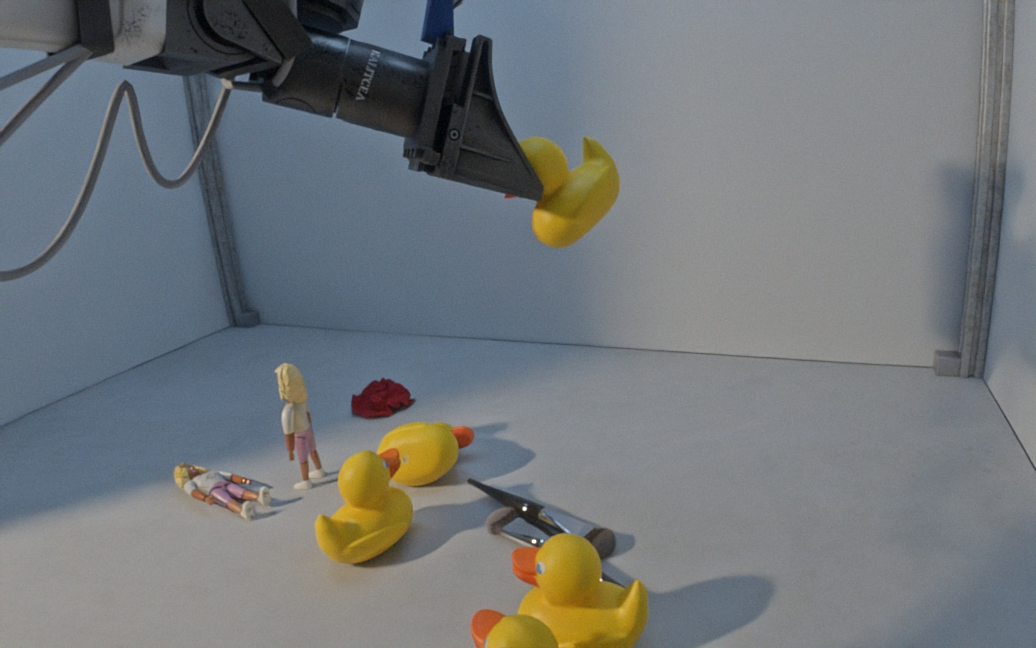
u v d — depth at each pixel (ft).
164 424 2.576
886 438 2.162
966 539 1.614
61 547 1.735
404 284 3.483
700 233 2.866
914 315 2.663
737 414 2.413
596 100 2.849
